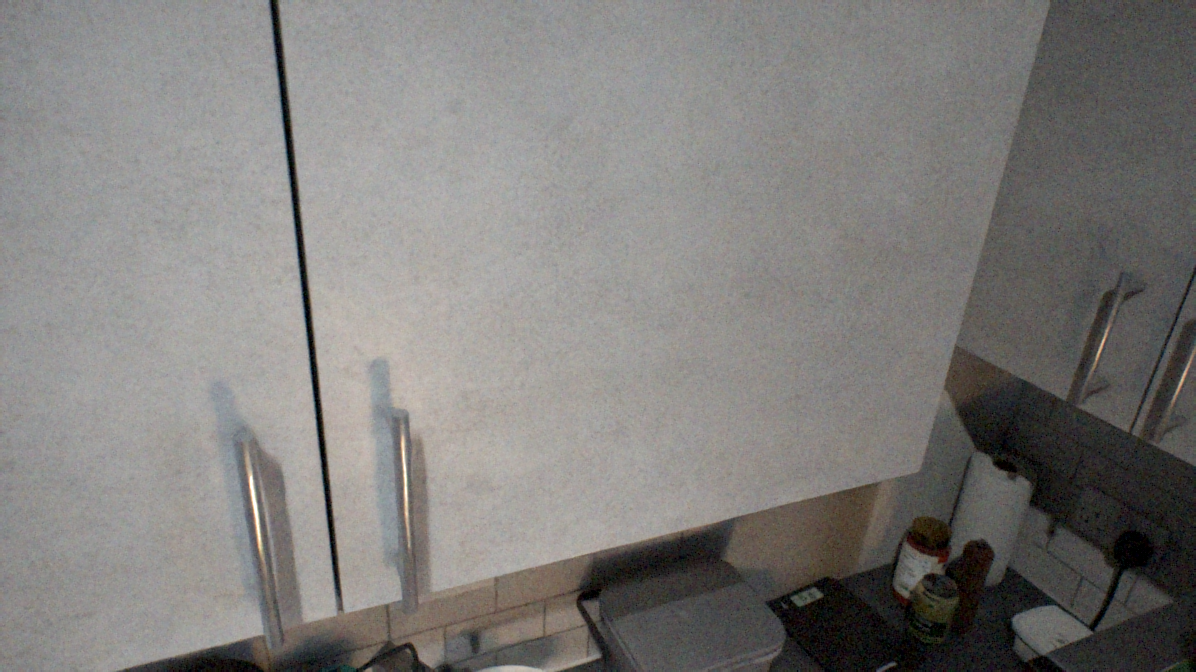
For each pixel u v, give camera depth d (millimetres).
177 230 441
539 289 551
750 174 584
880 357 729
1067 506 1365
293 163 470
